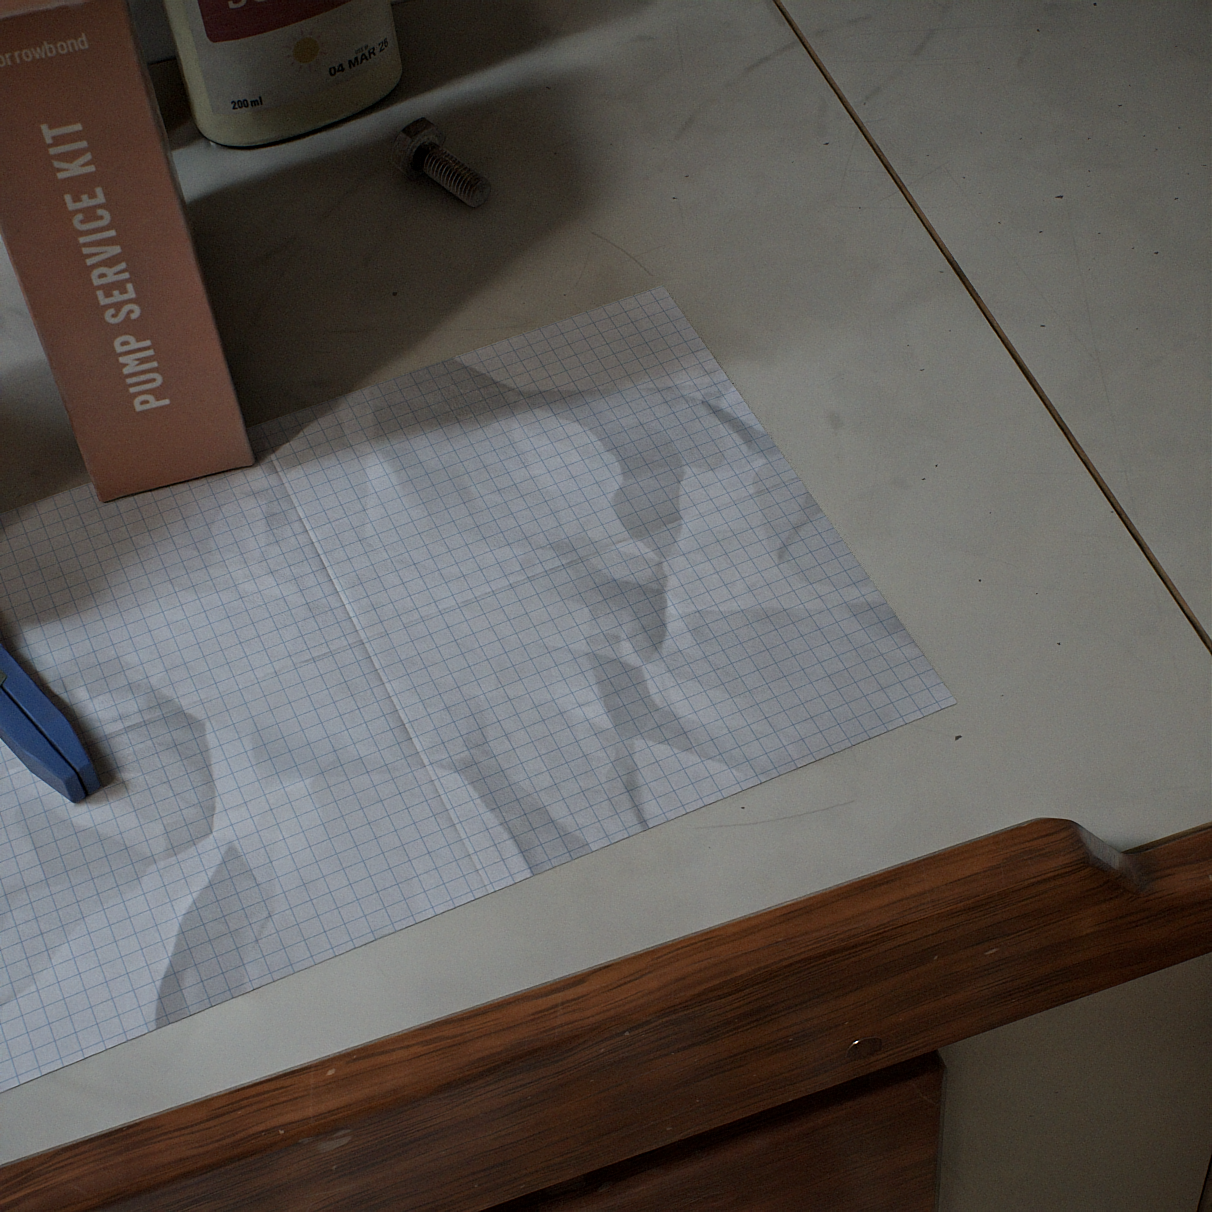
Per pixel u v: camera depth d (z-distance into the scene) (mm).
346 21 702
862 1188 585
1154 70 728
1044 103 720
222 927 538
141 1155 466
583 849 548
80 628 598
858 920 494
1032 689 573
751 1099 526
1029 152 705
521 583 602
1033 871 502
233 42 689
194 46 690
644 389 646
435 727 573
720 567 603
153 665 589
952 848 507
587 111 726
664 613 593
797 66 737
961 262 675
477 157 714
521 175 708
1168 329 653
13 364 663
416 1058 477
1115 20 746
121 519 622
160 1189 465
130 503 626
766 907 536
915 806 552
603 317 665
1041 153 705
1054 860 502
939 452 626
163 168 552
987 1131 625
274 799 561
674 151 712
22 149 537
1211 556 599
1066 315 659
